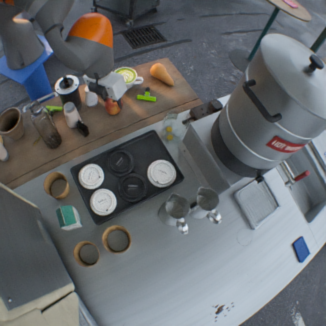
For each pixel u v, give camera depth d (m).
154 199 0.766
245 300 0.671
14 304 0.219
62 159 0.768
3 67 0.911
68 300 0.445
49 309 0.322
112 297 0.626
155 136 0.846
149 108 0.894
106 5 2.273
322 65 0.360
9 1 0.371
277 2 1.423
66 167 0.760
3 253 0.277
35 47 0.901
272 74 0.376
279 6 1.386
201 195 0.790
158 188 0.778
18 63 0.886
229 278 0.697
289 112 0.396
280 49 0.398
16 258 0.315
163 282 0.668
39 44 0.925
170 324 0.614
